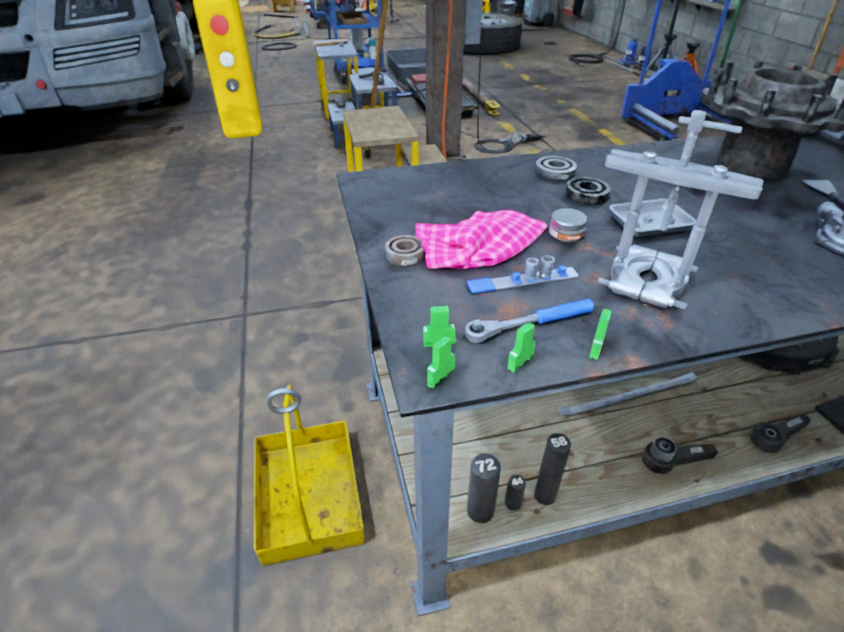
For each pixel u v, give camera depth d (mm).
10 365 2088
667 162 924
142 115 4491
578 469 1435
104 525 1551
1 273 2609
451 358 840
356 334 2226
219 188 3335
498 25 5876
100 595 1390
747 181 871
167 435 1815
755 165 1424
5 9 3232
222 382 2013
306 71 5525
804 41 3879
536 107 4540
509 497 1314
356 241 1185
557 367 870
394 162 3625
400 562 1468
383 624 1340
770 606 1355
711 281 1058
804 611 1342
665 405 1609
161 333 2238
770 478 1402
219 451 1763
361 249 1158
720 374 1710
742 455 1461
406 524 1557
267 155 3746
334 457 1740
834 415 1547
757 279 1063
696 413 1583
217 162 3660
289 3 8456
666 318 967
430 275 1079
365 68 4640
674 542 1502
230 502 1614
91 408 1911
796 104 1292
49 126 4330
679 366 964
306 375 2040
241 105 862
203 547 1501
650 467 1421
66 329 2262
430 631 1326
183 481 1672
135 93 3622
